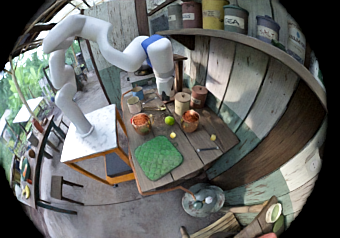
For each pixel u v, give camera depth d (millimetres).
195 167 402
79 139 504
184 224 659
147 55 278
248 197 389
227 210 519
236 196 517
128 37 1138
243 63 309
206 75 598
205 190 581
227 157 603
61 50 214
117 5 696
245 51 269
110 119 605
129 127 590
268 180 260
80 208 692
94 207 758
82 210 680
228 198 622
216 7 166
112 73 1430
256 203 303
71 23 111
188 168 403
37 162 423
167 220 713
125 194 933
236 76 378
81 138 509
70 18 97
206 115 608
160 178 383
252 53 242
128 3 728
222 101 544
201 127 550
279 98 198
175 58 531
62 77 285
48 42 108
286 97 164
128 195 926
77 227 443
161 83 369
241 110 416
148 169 402
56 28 92
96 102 2321
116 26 947
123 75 1216
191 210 515
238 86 389
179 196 902
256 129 346
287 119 176
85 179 1017
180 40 501
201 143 481
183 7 264
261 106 296
